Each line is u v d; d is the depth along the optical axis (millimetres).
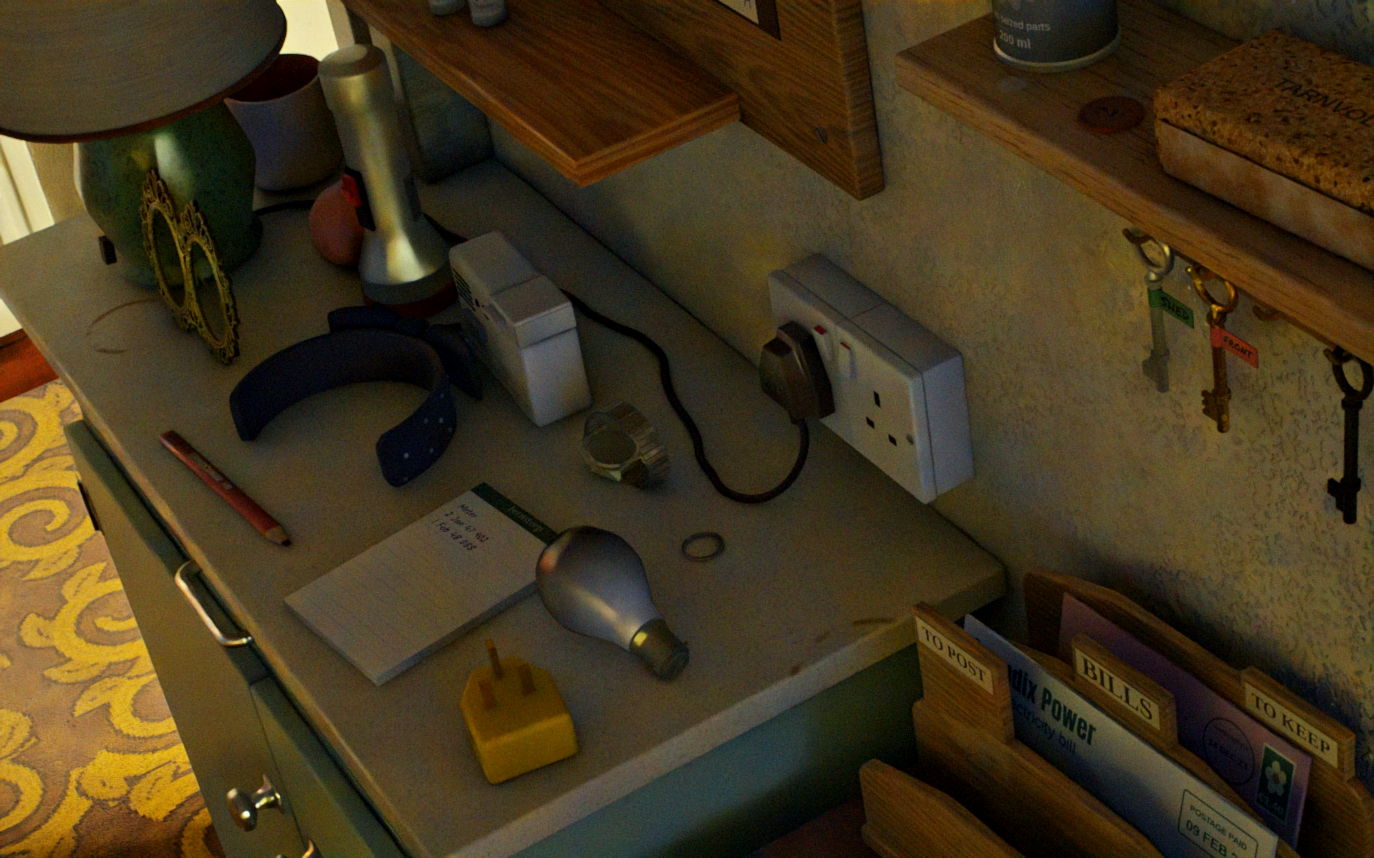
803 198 1428
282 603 1474
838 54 1273
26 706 2823
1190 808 1163
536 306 1539
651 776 1328
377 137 1636
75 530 3087
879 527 1441
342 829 1584
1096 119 962
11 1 1608
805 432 1451
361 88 1611
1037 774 1205
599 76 1442
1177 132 904
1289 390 1075
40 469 3210
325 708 1390
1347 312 837
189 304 1713
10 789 2712
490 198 1824
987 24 1043
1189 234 898
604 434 1535
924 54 1031
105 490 1904
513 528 1485
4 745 2774
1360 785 1130
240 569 1508
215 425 1640
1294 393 1073
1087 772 1223
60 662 2878
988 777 1252
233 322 1647
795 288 1412
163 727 2754
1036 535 1350
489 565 1460
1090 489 1273
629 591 1366
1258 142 872
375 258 1689
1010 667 1254
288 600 1464
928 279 1333
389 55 1800
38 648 2906
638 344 1636
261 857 2029
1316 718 1129
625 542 1389
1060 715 1229
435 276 1696
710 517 1474
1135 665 1229
